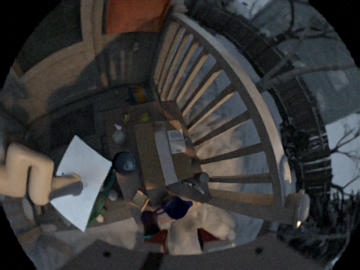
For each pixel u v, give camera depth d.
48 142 0.549
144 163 0.380
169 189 0.514
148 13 0.328
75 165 0.377
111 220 0.709
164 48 0.697
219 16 2.432
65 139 0.671
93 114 0.858
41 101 0.367
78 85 0.636
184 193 0.537
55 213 0.416
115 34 0.424
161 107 0.610
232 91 0.355
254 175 0.375
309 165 1.917
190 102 0.613
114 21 0.276
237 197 0.472
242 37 2.420
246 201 0.397
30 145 0.309
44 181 0.123
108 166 0.459
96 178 0.417
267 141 0.258
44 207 0.342
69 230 0.443
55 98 0.518
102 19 0.224
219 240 0.064
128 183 0.447
